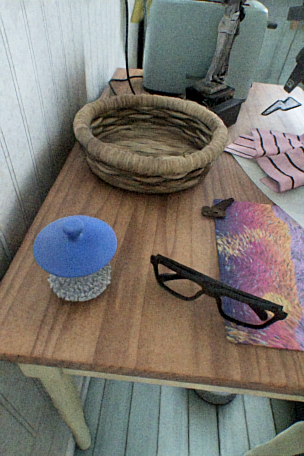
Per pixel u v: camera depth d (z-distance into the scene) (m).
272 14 1.403
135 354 0.278
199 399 0.938
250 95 0.785
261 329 0.304
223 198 0.457
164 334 0.294
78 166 0.488
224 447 0.855
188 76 0.678
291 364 0.283
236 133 0.619
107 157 0.402
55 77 0.478
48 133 0.476
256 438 0.877
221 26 0.522
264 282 0.347
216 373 0.271
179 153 0.529
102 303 0.313
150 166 0.395
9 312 0.297
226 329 0.301
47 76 0.446
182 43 0.634
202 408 0.921
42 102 0.439
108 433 0.856
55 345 0.278
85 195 0.436
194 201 0.446
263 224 0.419
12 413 0.463
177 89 0.700
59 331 0.288
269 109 0.721
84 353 0.275
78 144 0.537
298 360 0.286
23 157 0.399
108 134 0.561
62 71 0.506
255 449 0.742
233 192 0.471
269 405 0.942
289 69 1.555
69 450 0.808
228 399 0.920
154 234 0.391
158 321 0.304
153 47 0.652
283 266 0.367
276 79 1.593
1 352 0.271
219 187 0.477
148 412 0.901
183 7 0.595
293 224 0.424
